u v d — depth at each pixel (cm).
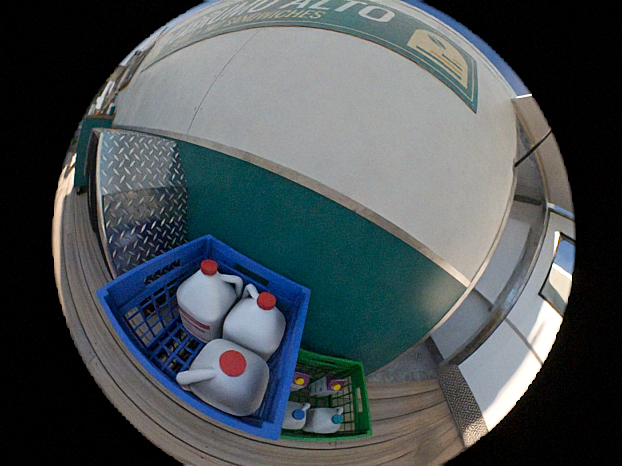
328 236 37.1
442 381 55.0
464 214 30.8
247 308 27.9
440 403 36.7
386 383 58.8
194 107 27.5
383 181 31.8
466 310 89.0
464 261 35.1
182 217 37.4
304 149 31.3
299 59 22.0
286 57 21.7
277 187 34.6
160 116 27.3
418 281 38.7
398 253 36.7
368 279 39.8
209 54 18.0
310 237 37.6
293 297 37.6
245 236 39.3
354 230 36.0
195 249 30.3
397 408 40.0
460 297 39.2
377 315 43.8
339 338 48.7
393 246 36.2
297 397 41.6
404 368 72.9
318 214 35.7
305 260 39.7
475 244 32.8
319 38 17.7
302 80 24.9
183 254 26.1
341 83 24.5
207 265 27.1
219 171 34.3
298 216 36.3
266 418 10.1
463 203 30.0
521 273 35.7
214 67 21.6
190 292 24.7
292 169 32.8
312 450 16.5
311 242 38.0
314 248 38.4
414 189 31.3
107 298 6.0
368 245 36.8
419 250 35.6
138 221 20.6
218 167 33.9
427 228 33.8
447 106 21.1
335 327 46.8
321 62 22.1
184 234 39.7
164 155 26.6
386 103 25.1
